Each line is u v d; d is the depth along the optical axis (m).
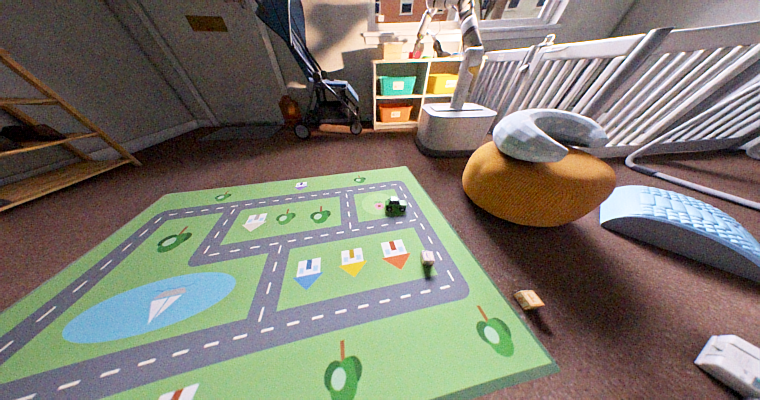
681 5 1.390
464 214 0.779
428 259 0.559
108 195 0.957
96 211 0.854
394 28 1.609
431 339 0.430
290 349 0.421
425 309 0.480
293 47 1.183
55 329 0.480
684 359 0.413
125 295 0.536
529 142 0.539
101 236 0.730
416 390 0.366
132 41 1.487
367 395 0.362
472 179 0.741
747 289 0.531
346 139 1.587
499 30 1.592
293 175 1.087
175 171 1.158
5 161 0.967
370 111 2.007
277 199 0.888
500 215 0.680
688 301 0.503
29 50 1.062
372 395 0.362
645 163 1.100
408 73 1.738
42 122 1.068
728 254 0.554
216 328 0.460
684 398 0.371
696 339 0.441
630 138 1.086
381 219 0.757
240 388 0.376
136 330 0.466
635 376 0.390
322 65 1.683
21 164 1.002
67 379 0.405
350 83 1.802
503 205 0.643
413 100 1.895
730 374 0.375
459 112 1.129
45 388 0.398
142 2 1.376
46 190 0.903
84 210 0.863
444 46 1.656
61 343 0.456
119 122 1.361
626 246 0.638
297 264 0.596
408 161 1.207
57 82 1.129
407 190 0.925
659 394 0.373
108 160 1.174
